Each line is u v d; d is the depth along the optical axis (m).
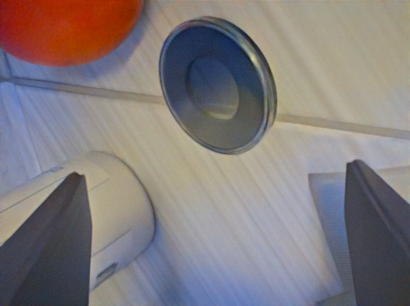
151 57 0.200
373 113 0.152
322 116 0.163
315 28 0.153
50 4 0.154
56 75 0.243
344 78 0.153
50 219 0.088
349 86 0.153
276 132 0.176
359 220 0.096
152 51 0.198
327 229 0.175
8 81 0.275
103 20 0.163
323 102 0.161
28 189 0.214
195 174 0.210
